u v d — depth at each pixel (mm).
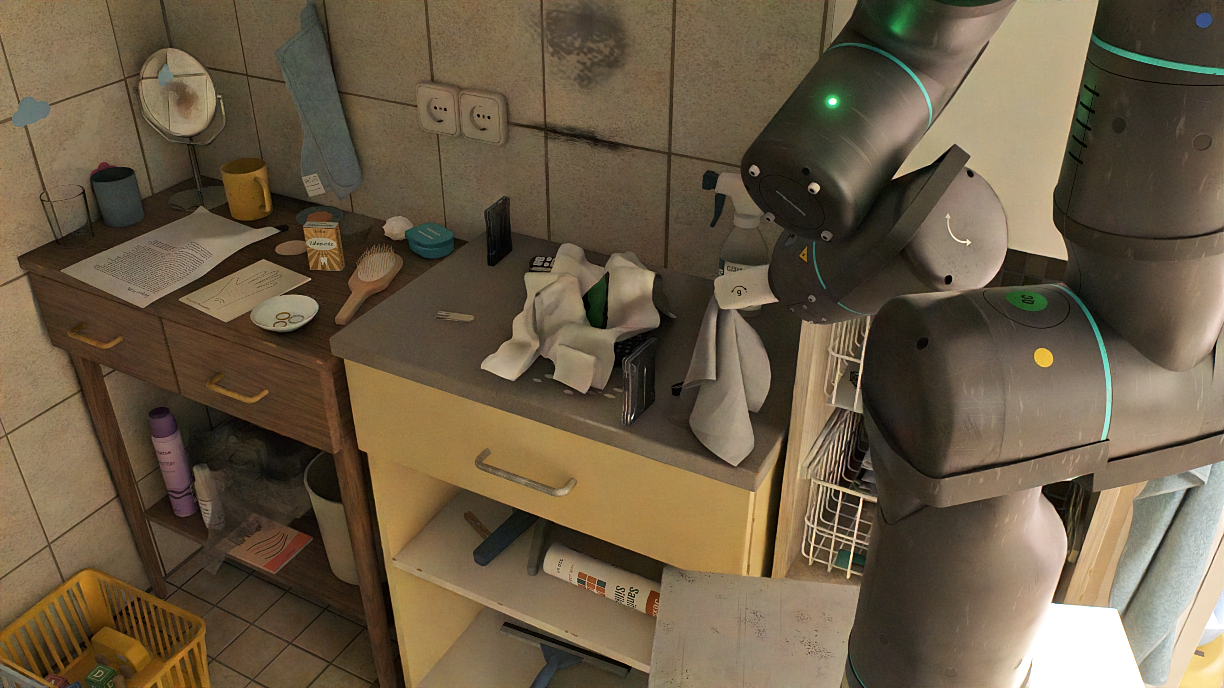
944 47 683
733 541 1184
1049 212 876
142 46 1757
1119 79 502
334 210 1760
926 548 623
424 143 1635
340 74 1650
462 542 1611
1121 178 516
